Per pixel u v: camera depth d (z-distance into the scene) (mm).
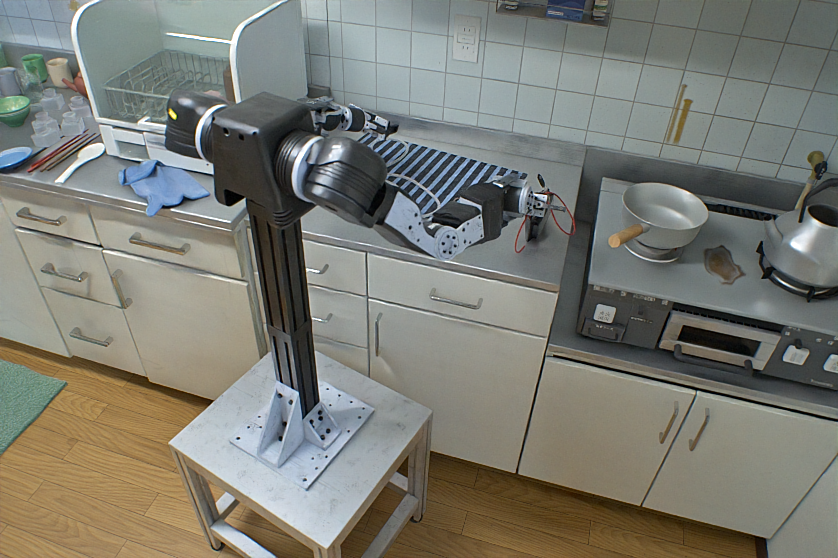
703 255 1412
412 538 1710
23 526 1683
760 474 1493
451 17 1592
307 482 1297
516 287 1362
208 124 961
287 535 1703
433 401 1681
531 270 1359
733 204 1588
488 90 1683
